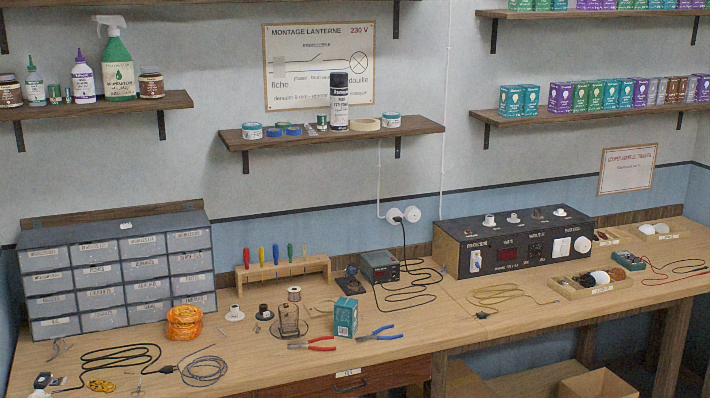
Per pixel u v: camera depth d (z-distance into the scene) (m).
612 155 2.920
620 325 3.312
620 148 2.924
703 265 2.650
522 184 2.806
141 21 2.071
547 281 2.470
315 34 2.272
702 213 3.095
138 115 2.160
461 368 2.732
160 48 2.117
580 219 2.671
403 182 2.597
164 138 2.206
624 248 2.811
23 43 1.973
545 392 2.963
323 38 2.286
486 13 2.391
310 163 2.431
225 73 2.216
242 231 2.422
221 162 2.310
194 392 1.856
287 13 2.224
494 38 2.524
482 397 2.546
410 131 2.284
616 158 2.934
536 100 2.474
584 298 2.384
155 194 2.264
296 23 2.237
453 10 2.435
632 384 3.302
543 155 2.797
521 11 2.353
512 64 2.599
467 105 2.587
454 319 2.240
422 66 2.464
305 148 2.405
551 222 2.639
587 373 2.857
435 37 2.445
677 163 3.090
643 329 3.384
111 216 2.214
